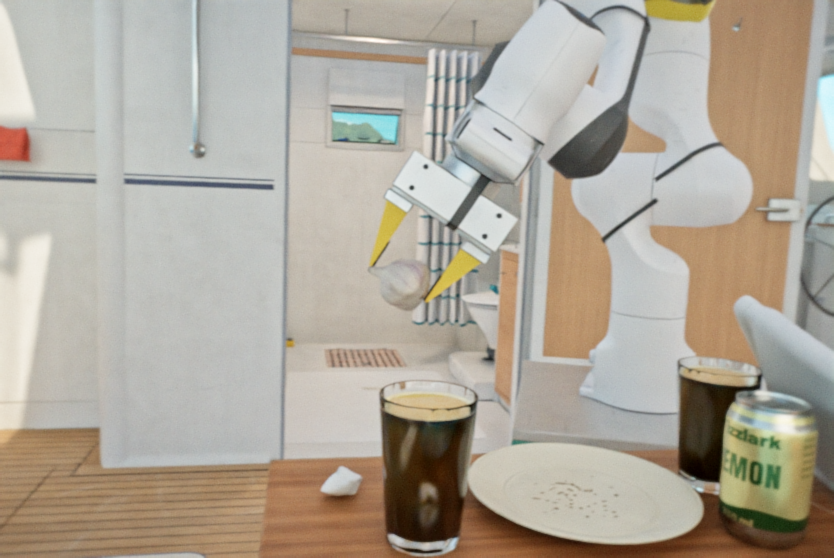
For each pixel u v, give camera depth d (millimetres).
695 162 937
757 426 515
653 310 976
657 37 976
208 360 2415
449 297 3969
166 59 2271
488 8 3550
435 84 3870
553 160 742
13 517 1994
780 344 541
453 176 649
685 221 968
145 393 2391
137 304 2350
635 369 989
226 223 2369
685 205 947
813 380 528
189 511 2073
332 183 4344
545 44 621
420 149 4415
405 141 4392
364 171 4376
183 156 2318
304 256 4370
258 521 2026
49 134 2593
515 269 3029
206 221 2356
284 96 2351
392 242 4457
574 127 711
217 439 2455
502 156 590
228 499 2163
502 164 592
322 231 4370
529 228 2558
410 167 649
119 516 2024
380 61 4304
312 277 4395
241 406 2455
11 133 2480
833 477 607
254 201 2376
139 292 2347
